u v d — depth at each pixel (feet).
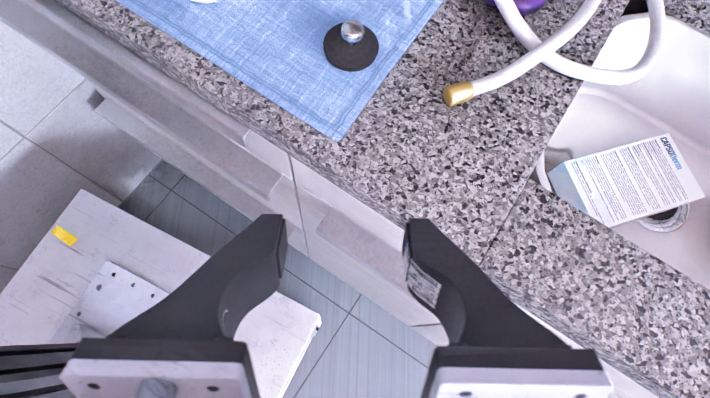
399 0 1.248
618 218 1.521
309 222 2.241
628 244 1.077
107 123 3.100
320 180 1.503
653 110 1.776
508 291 1.061
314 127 1.107
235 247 0.491
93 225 2.215
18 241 3.004
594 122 1.790
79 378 0.330
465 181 1.096
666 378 0.985
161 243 2.213
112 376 0.327
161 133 2.637
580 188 1.542
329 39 1.158
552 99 1.189
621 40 1.533
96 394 0.347
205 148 1.760
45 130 2.669
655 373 0.987
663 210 1.582
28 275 2.119
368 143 1.108
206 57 1.145
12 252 3.015
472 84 1.121
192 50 1.153
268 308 2.155
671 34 1.478
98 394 0.347
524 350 0.356
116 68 1.840
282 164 1.618
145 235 2.219
